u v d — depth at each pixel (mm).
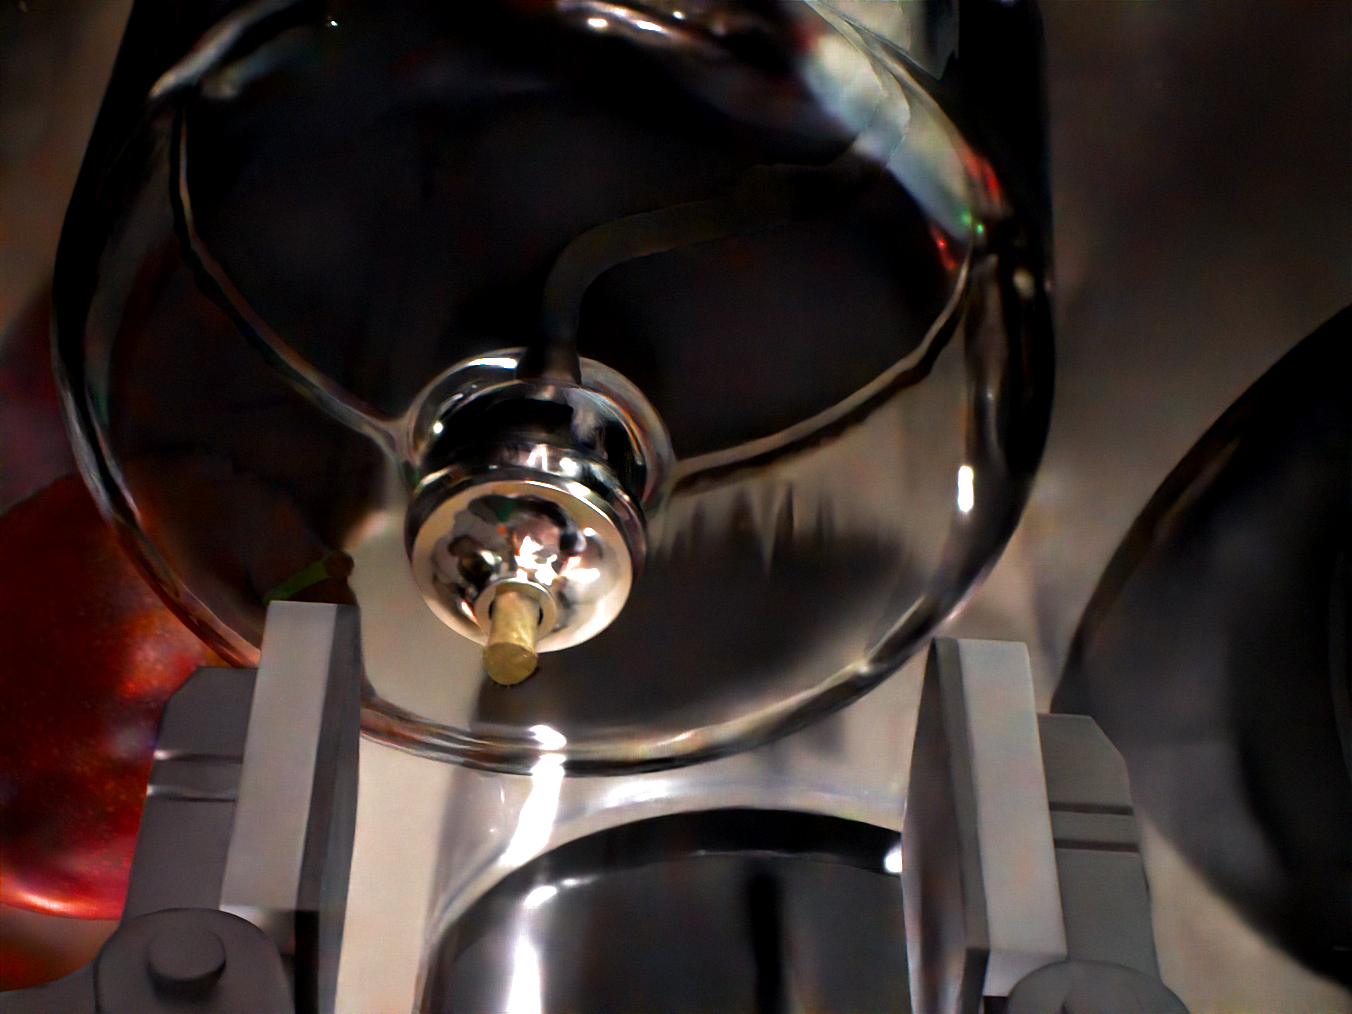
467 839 402
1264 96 320
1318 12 313
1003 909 220
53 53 330
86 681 333
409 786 397
